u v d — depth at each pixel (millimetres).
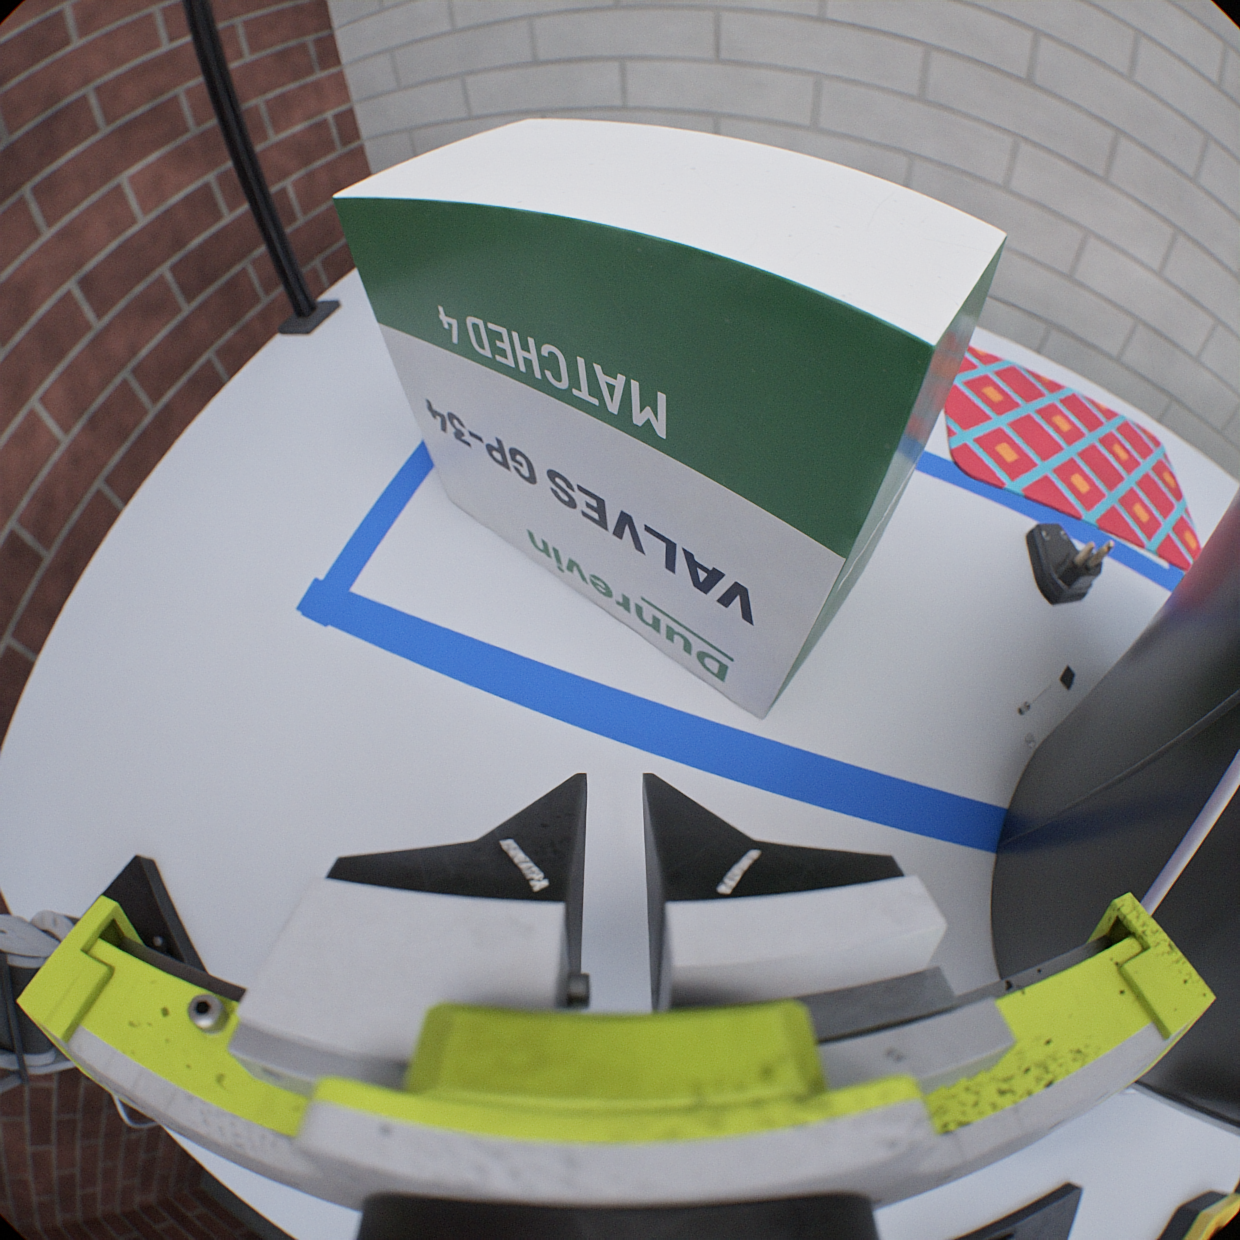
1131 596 297
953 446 364
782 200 123
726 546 189
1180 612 124
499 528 333
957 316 95
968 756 260
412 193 147
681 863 81
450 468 314
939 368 111
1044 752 229
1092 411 392
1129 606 293
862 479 126
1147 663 141
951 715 272
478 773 275
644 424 169
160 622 334
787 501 152
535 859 82
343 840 259
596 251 124
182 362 498
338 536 356
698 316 122
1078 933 133
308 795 271
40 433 333
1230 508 103
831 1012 57
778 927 62
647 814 109
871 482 125
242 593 340
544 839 90
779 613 197
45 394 321
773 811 258
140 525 390
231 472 405
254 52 297
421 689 299
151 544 376
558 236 126
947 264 106
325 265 649
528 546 321
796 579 175
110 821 258
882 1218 134
